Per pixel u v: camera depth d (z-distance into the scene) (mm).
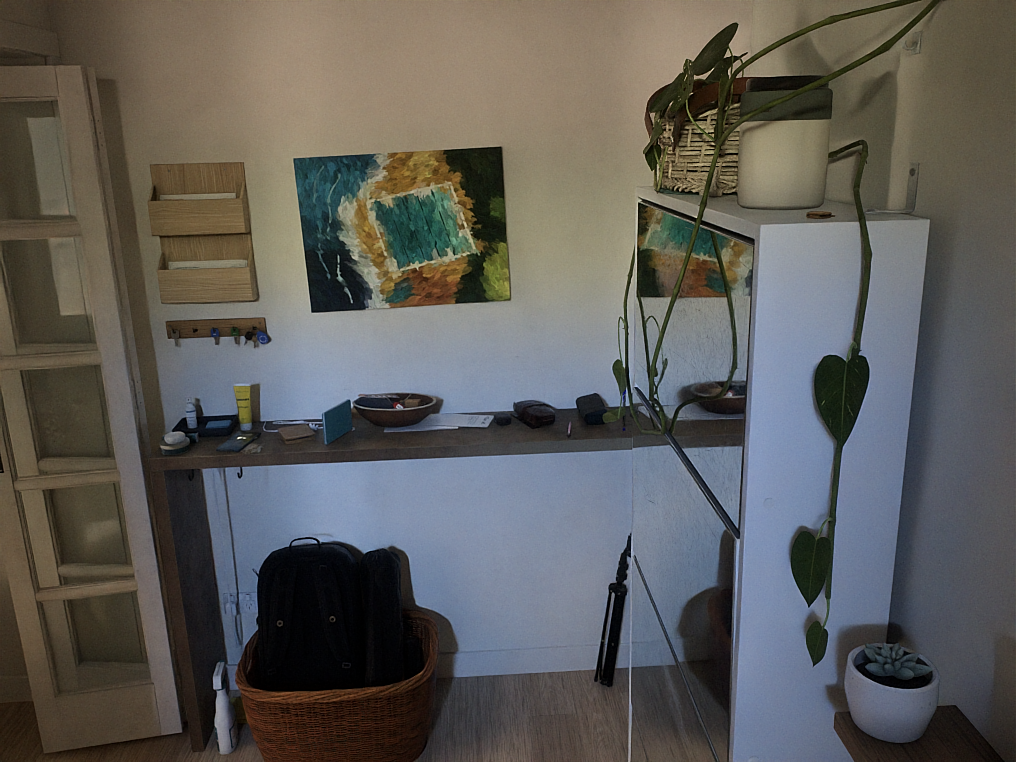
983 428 819
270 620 2671
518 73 2561
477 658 3071
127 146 2556
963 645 868
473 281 2693
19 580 2581
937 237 885
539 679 3064
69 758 2733
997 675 812
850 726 857
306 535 2923
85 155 2320
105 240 2386
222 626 2998
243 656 2692
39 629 2632
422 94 2562
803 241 862
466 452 2523
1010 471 780
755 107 979
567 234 2698
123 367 2484
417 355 2776
